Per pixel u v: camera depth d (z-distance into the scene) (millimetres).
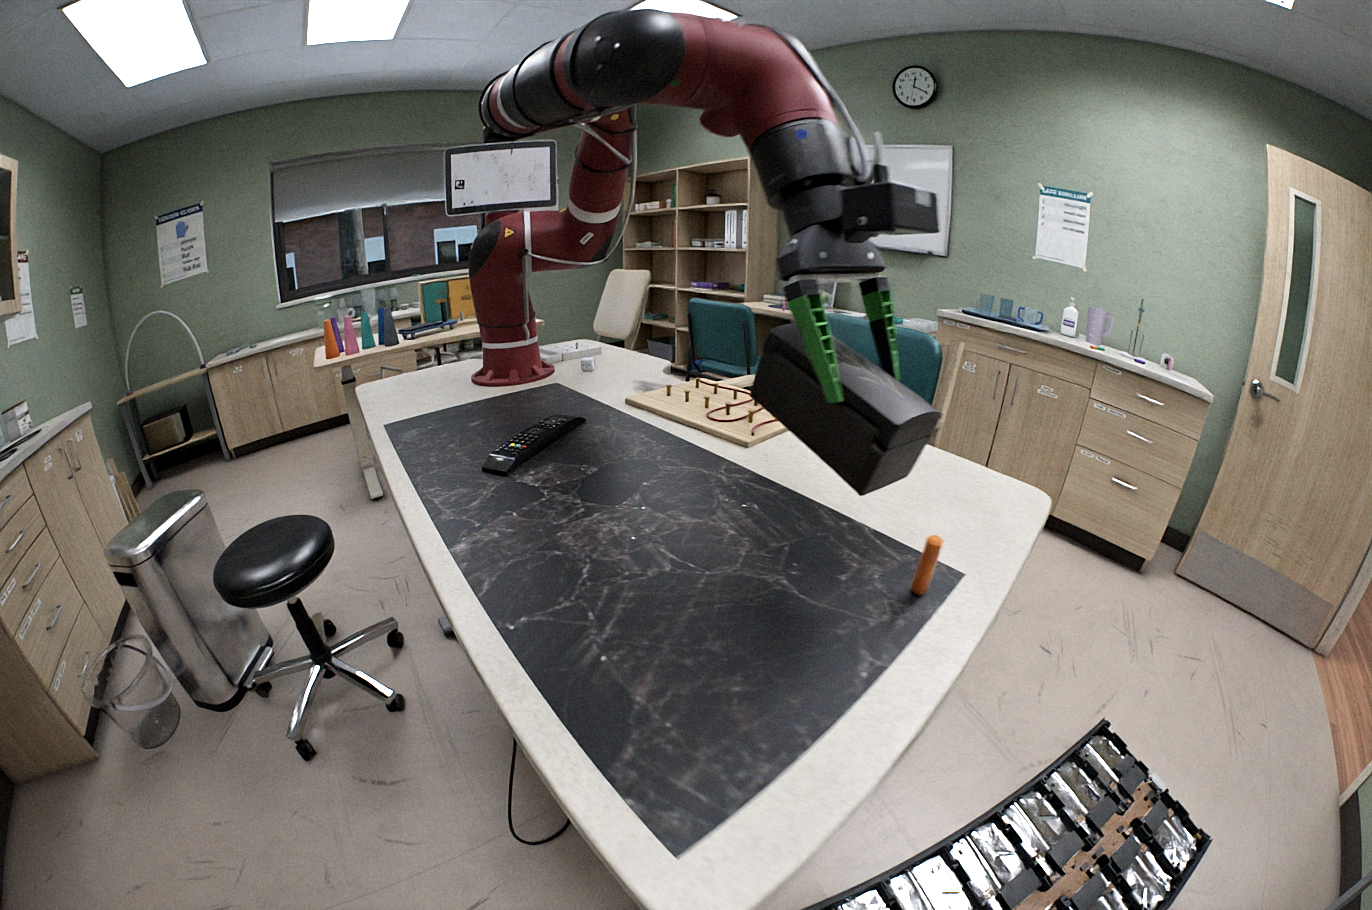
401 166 3126
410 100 2820
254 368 2544
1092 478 1645
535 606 409
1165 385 1265
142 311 2027
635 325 2903
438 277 3665
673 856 218
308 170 2633
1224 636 1064
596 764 273
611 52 262
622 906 717
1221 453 1366
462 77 2766
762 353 3415
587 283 4622
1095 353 1485
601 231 889
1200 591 1341
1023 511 552
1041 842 612
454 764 994
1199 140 937
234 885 525
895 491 605
